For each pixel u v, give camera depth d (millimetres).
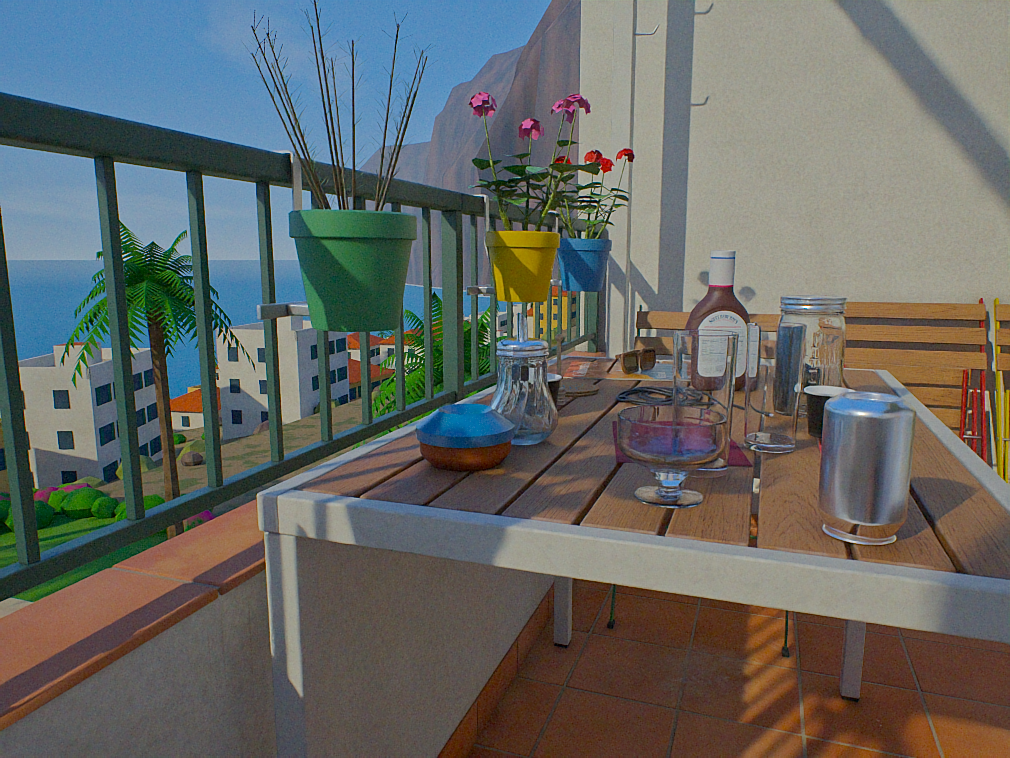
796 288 2352
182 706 695
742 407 1085
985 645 1809
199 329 785
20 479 596
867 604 526
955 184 2159
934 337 2165
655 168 2442
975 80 2102
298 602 711
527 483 736
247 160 807
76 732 586
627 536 592
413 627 1166
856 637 1554
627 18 2135
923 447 869
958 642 1823
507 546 618
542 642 1823
